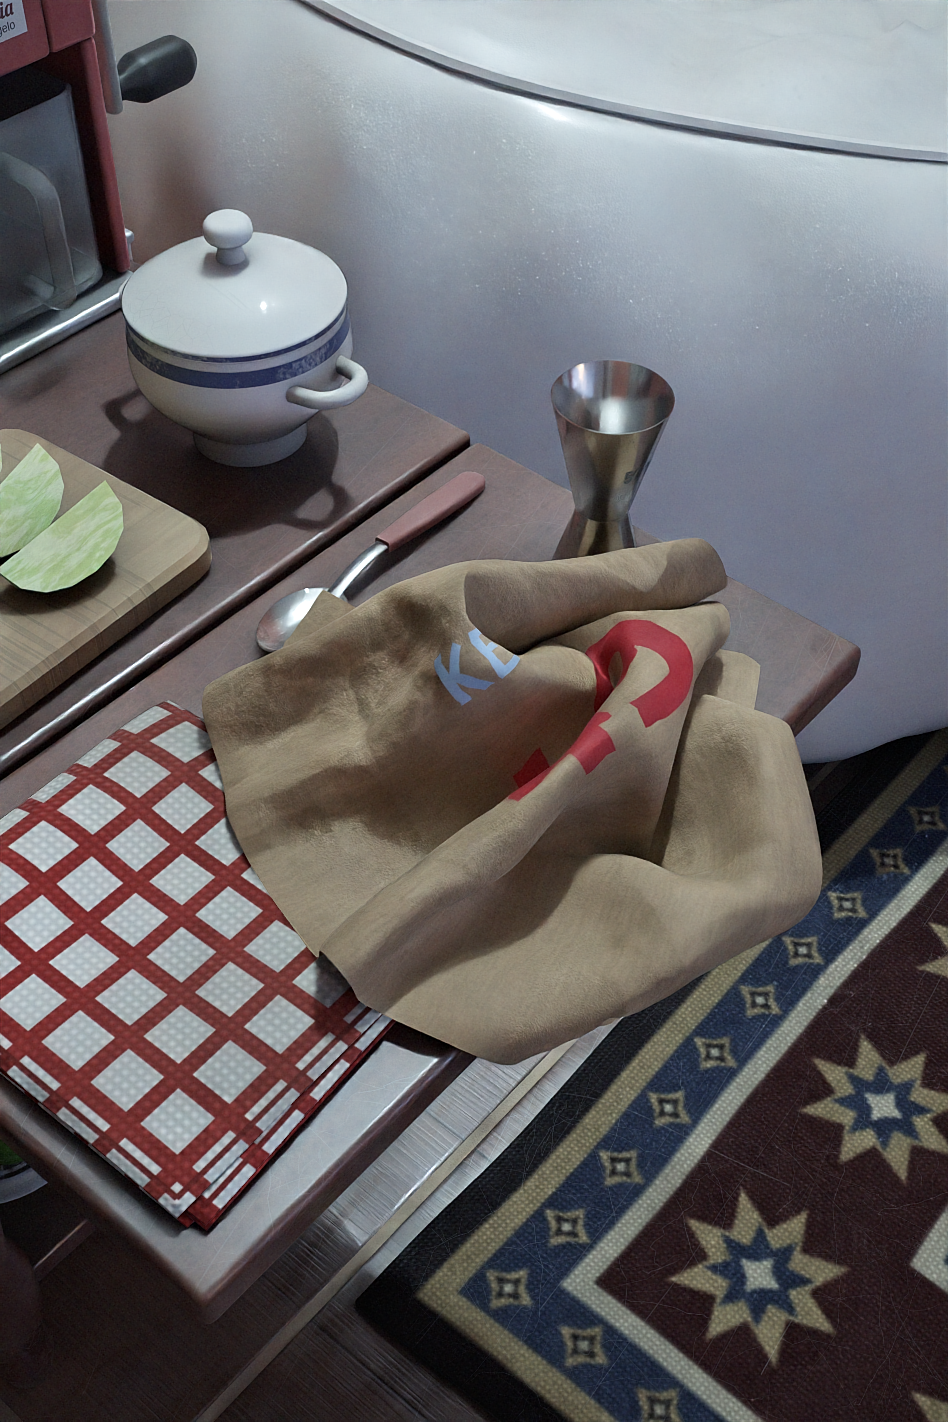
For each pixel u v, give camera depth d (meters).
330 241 0.965
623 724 0.555
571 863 0.569
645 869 0.559
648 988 0.544
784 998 1.107
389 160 0.939
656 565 0.621
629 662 0.572
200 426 0.708
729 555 1.031
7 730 0.635
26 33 0.728
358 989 0.535
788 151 0.935
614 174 0.926
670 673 0.570
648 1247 0.989
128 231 0.871
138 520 0.695
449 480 0.739
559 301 0.946
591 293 0.943
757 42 1.005
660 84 0.963
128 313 0.699
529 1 0.980
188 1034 0.538
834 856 1.188
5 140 0.839
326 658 0.595
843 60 0.971
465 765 0.580
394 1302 0.964
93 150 0.795
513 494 0.733
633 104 0.928
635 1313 0.961
